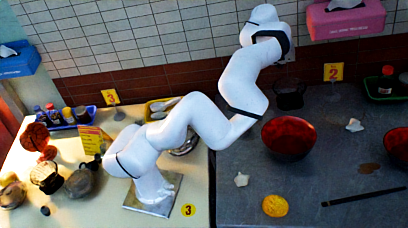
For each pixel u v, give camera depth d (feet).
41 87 6.044
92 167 5.037
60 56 5.536
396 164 3.915
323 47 4.769
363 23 4.058
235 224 4.007
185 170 4.664
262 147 4.590
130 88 5.759
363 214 3.725
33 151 5.202
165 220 4.263
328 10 4.206
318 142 4.428
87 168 5.058
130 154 3.459
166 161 4.844
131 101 5.948
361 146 4.246
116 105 6.062
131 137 3.872
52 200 4.921
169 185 4.406
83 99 6.085
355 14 4.038
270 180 4.253
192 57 5.182
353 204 3.819
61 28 5.187
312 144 4.206
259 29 3.759
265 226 3.911
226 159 4.611
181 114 3.159
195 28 4.861
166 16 4.805
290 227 3.840
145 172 3.497
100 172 5.024
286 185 4.158
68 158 5.374
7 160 5.709
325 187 4.022
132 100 5.929
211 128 3.204
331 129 4.505
